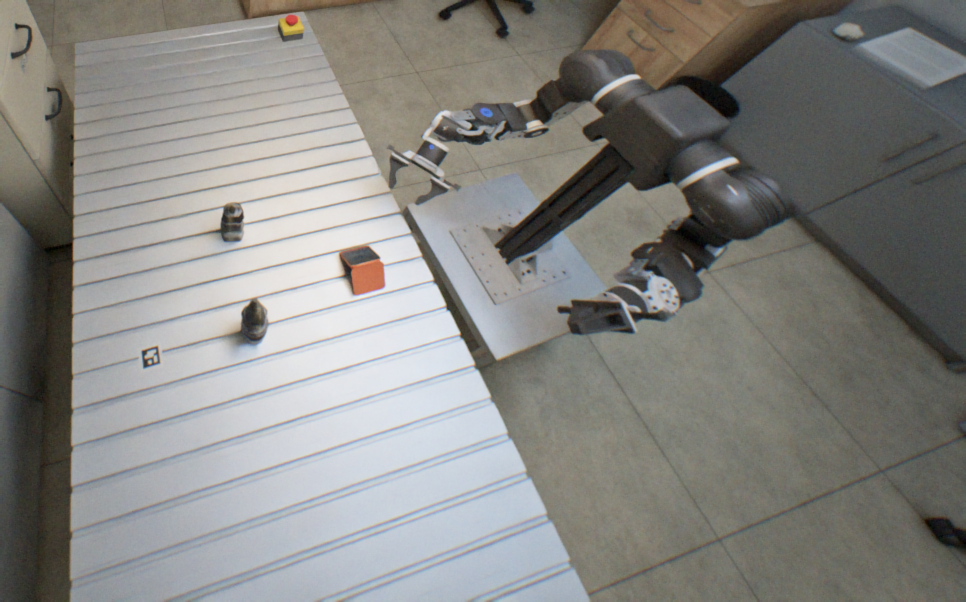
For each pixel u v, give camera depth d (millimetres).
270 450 871
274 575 764
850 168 1777
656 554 1306
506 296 1316
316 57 1563
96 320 1009
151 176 1246
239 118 1384
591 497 1382
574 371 1598
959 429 1521
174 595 746
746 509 1375
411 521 812
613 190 1045
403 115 2320
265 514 813
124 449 866
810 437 1495
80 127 1346
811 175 1892
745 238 766
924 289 1646
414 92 2423
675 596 1253
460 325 1685
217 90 1454
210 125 1364
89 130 1340
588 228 1948
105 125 1353
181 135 1337
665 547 1316
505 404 1530
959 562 1313
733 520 1358
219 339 1002
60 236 1744
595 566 1287
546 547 795
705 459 1450
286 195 1233
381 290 1068
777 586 1272
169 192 1217
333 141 1338
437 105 2369
